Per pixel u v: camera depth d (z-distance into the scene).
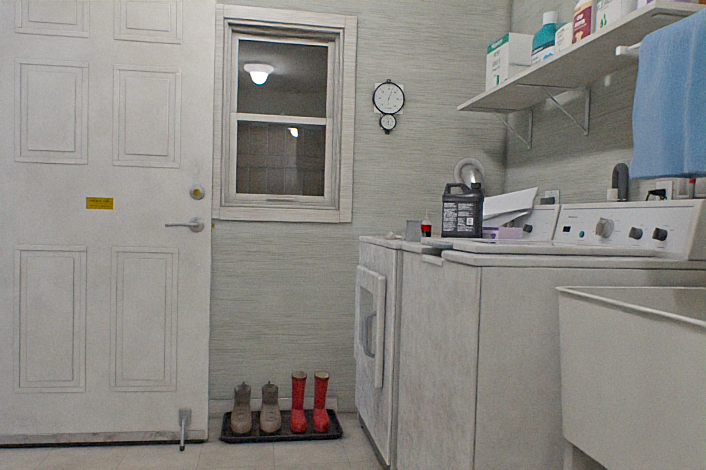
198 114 2.394
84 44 2.320
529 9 2.760
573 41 1.863
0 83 2.283
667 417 0.972
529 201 2.365
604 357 1.145
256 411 2.804
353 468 2.263
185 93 2.382
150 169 2.377
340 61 2.818
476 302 1.363
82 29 2.316
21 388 2.345
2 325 2.326
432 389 1.668
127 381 2.404
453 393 1.493
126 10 2.336
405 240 2.243
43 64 2.299
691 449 0.920
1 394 2.338
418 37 2.880
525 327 1.387
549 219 2.187
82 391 2.378
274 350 2.829
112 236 2.369
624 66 1.909
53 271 2.340
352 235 2.869
